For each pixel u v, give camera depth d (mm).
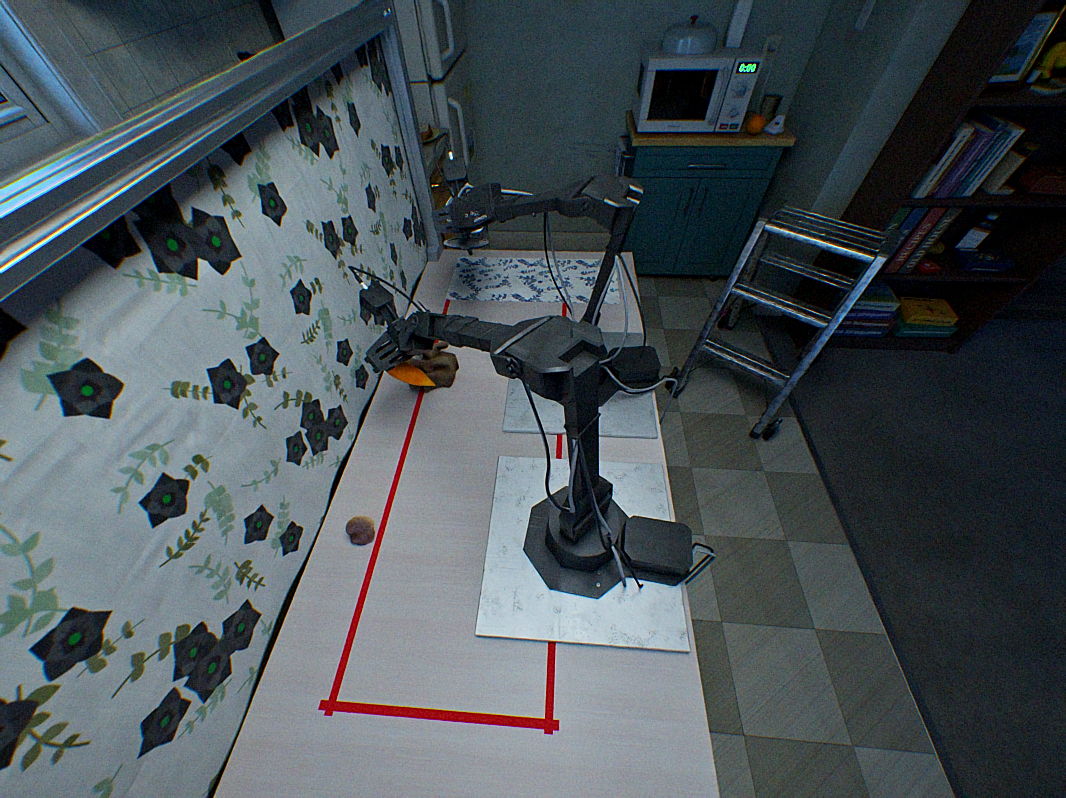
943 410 1859
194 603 521
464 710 605
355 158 865
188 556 509
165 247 461
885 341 2052
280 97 567
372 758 574
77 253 375
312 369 743
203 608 535
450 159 837
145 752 458
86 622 397
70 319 371
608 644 643
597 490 601
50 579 367
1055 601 1359
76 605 388
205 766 543
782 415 1865
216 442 538
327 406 799
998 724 1165
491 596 691
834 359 2076
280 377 666
